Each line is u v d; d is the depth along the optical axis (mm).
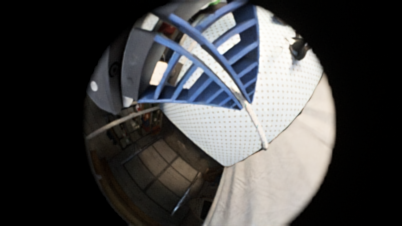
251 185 344
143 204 728
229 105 57
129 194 646
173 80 574
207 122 655
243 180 455
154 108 780
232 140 626
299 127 249
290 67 194
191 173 2542
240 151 637
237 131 574
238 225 130
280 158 297
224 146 687
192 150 2259
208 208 924
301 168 120
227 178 631
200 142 796
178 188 1824
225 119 576
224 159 762
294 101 276
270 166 338
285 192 123
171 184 1801
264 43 204
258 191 261
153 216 601
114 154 962
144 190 1080
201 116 655
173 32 489
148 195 1057
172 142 2624
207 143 760
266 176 309
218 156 778
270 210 106
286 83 266
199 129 725
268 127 449
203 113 634
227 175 673
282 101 331
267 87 351
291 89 260
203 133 725
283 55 179
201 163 2395
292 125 322
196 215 915
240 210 228
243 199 296
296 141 235
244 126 533
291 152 235
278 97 337
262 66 303
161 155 2348
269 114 413
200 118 668
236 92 62
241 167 610
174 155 2700
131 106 1114
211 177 1741
